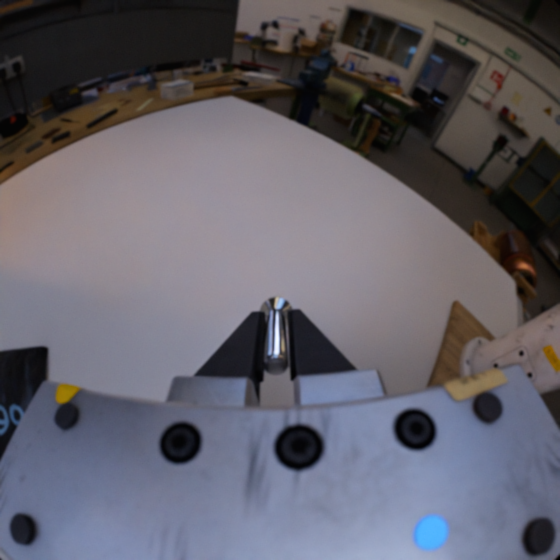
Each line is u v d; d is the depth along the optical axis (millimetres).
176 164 390
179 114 528
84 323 211
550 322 151
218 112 565
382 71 3382
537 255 2746
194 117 525
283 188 400
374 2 2399
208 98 726
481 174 3392
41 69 468
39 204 283
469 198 2905
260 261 303
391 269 344
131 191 332
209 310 254
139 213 310
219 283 274
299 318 91
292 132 555
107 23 535
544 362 146
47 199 292
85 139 410
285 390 223
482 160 3224
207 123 511
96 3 416
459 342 281
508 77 1954
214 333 241
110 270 253
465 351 263
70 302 218
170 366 212
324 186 430
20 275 214
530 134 2264
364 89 2527
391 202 456
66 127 499
